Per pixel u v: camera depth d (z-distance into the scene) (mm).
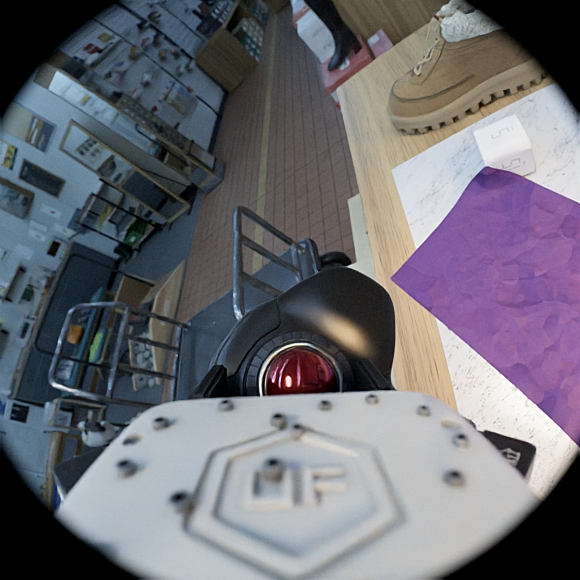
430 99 411
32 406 3625
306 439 67
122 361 3274
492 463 55
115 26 3273
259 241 2224
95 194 3514
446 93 396
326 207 1837
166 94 3448
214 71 4526
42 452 3727
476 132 328
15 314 4124
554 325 254
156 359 2456
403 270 395
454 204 380
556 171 299
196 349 1669
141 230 4249
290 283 1336
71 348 4172
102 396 1256
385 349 181
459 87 385
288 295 195
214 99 4483
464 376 296
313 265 1278
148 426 76
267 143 2853
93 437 2095
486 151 310
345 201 1737
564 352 240
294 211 2061
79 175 3584
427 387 319
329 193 1871
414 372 335
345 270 204
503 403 261
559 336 248
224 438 69
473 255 337
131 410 2632
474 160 382
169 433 72
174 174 3668
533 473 218
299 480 55
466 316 317
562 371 235
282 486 53
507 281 300
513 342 275
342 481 52
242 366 167
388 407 81
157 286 3053
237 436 69
